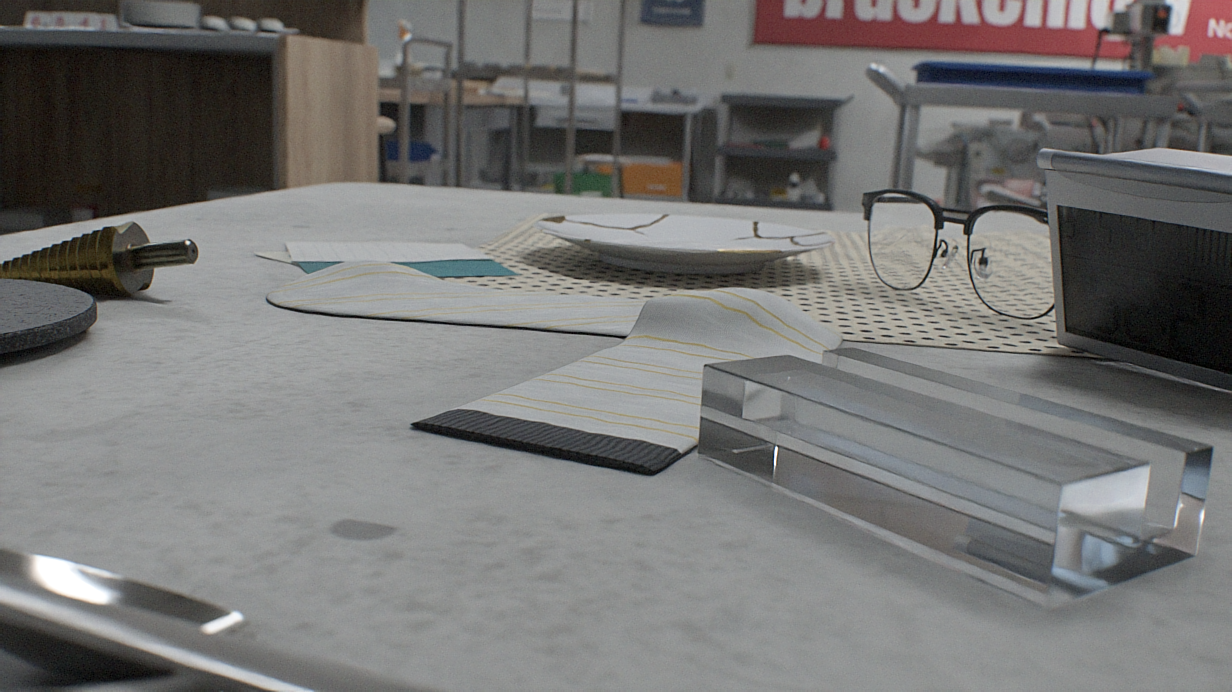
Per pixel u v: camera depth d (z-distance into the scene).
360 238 0.675
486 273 0.561
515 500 0.257
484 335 0.427
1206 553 0.245
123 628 0.134
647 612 0.204
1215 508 0.274
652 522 0.247
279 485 0.259
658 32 8.042
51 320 0.368
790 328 0.420
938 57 7.750
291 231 0.691
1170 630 0.207
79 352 0.372
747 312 0.418
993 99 2.357
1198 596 0.222
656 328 0.416
